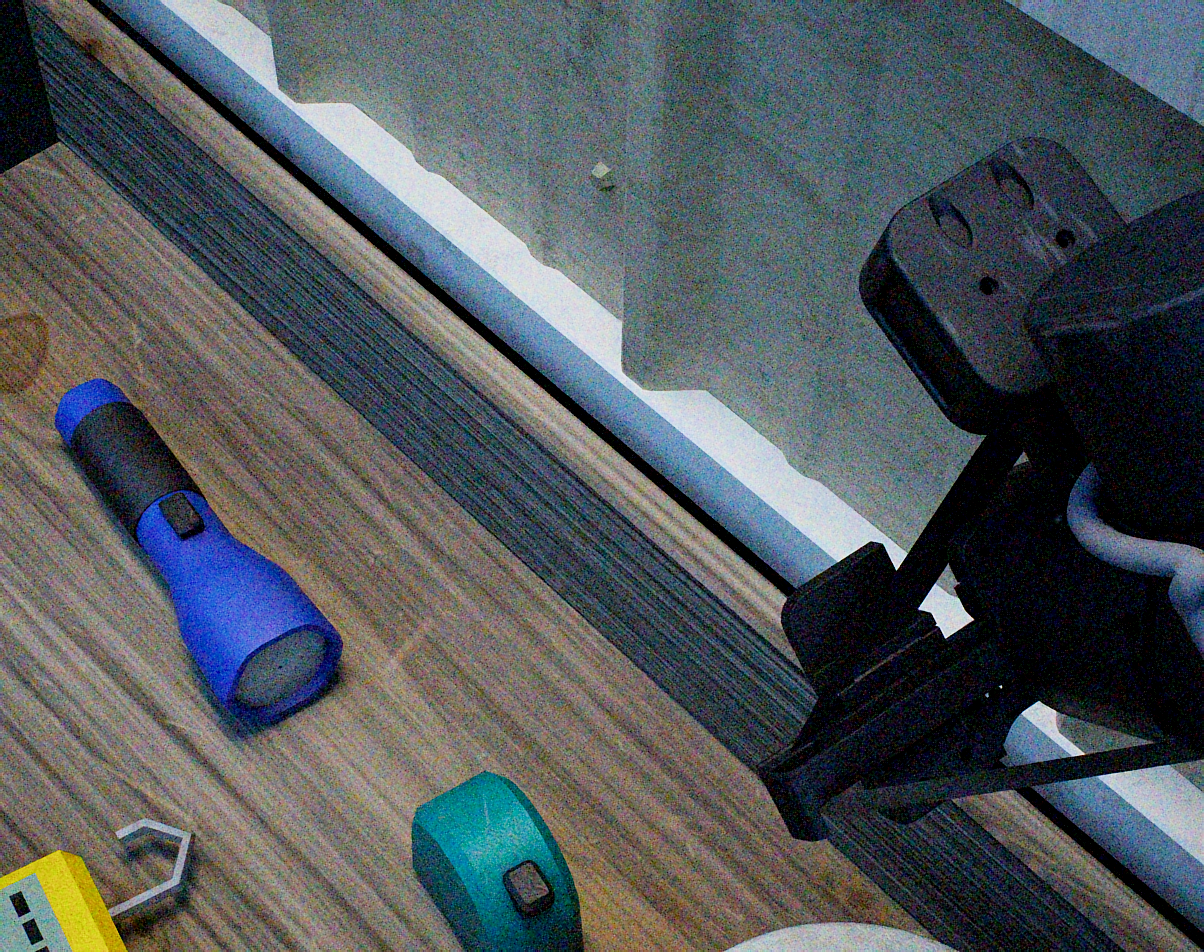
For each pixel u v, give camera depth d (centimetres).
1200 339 35.5
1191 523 37.2
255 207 96.8
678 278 81.7
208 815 88.0
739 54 72.7
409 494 98.1
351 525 97.0
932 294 43.0
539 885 78.4
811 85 70.6
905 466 78.8
